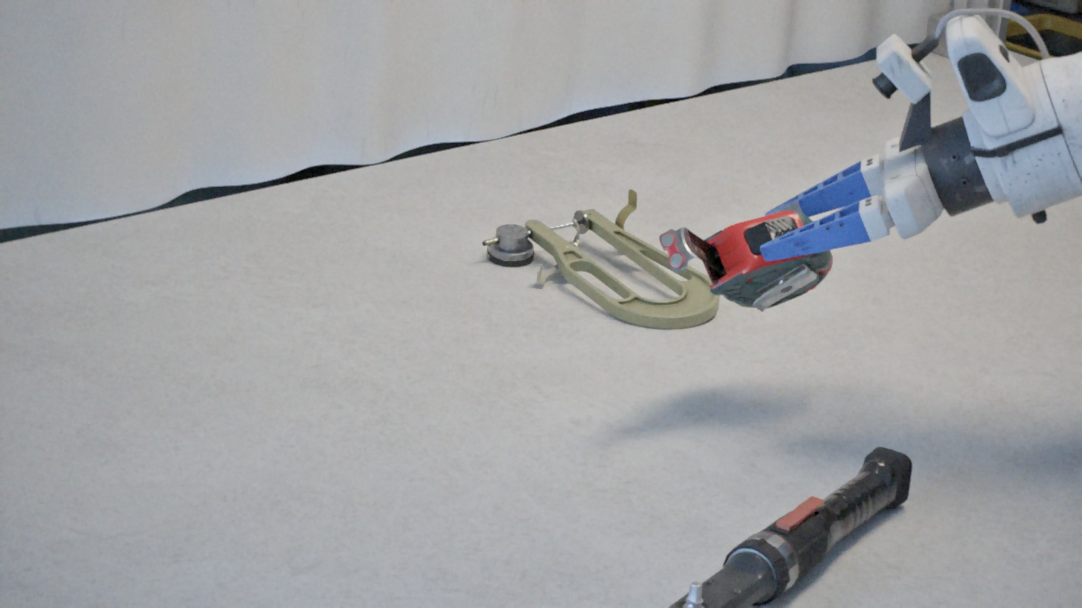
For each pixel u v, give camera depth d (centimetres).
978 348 186.7
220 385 171.3
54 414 165.4
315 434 165.4
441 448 164.8
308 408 169.0
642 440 168.1
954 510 161.8
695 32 236.5
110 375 171.6
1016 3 305.4
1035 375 182.8
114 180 198.1
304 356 176.8
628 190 213.1
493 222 203.8
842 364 182.2
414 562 150.3
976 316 192.5
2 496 154.3
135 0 194.3
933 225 210.4
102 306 182.4
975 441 171.7
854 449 169.1
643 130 228.1
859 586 151.5
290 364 175.3
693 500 160.4
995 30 259.3
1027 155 161.4
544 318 186.1
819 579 151.9
